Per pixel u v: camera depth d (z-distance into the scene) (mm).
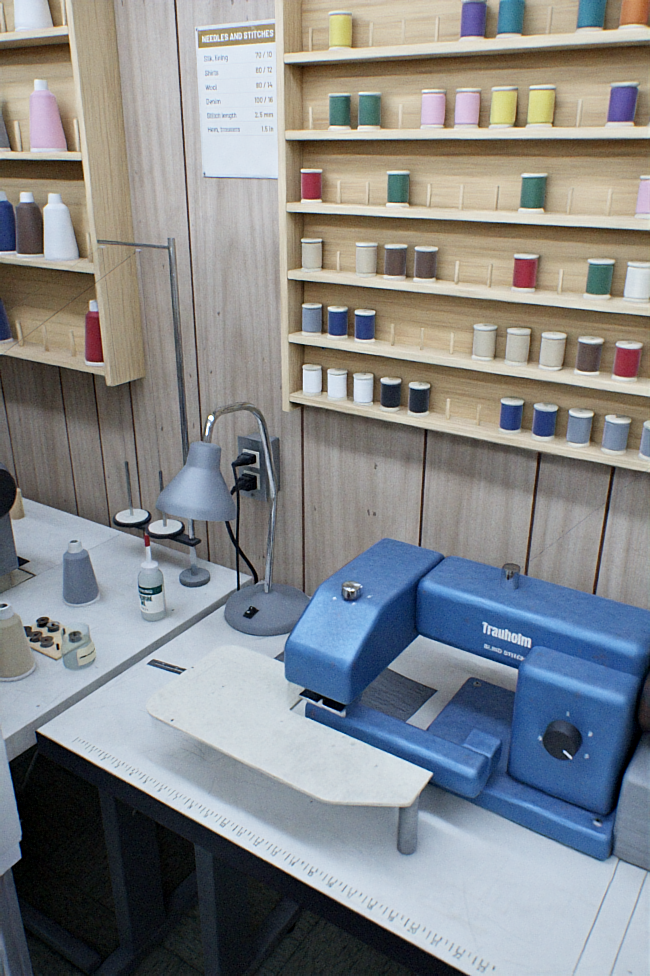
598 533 1125
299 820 950
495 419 1142
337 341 1194
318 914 874
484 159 1031
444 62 1019
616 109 897
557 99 961
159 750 1059
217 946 1422
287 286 1211
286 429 1376
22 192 1471
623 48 906
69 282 1539
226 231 1309
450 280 1111
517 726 927
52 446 1759
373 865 890
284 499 1432
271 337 1329
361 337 1177
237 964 1496
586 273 1008
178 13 1225
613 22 903
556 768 915
